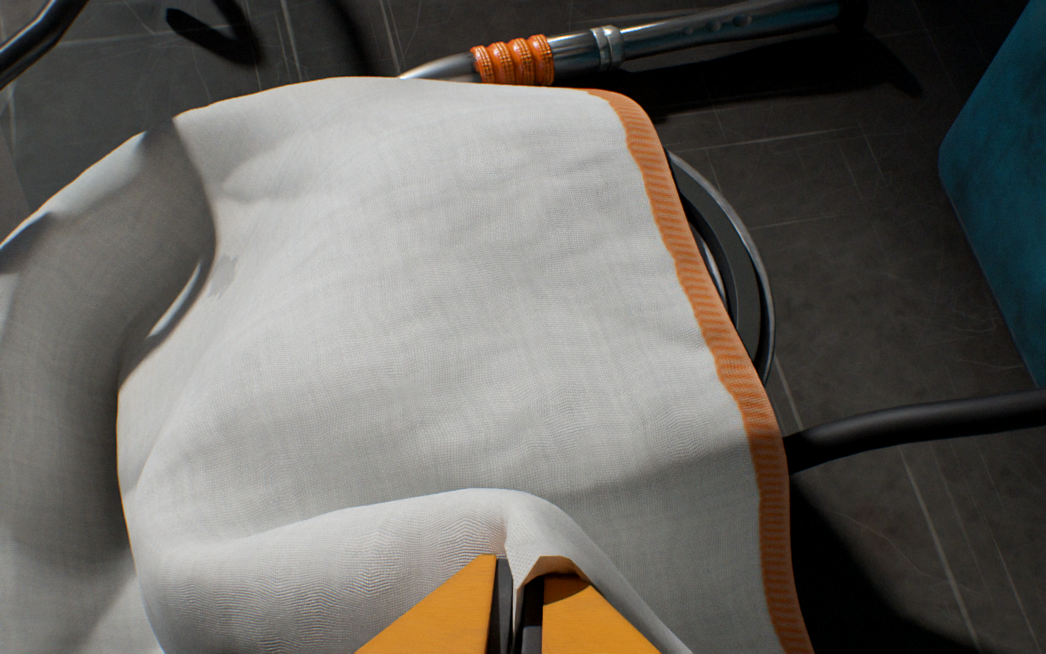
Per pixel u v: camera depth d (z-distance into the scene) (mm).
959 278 306
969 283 305
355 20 318
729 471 194
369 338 193
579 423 190
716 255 214
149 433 227
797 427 282
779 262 301
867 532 273
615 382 194
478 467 187
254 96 253
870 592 267
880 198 314
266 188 245
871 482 278
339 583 167
